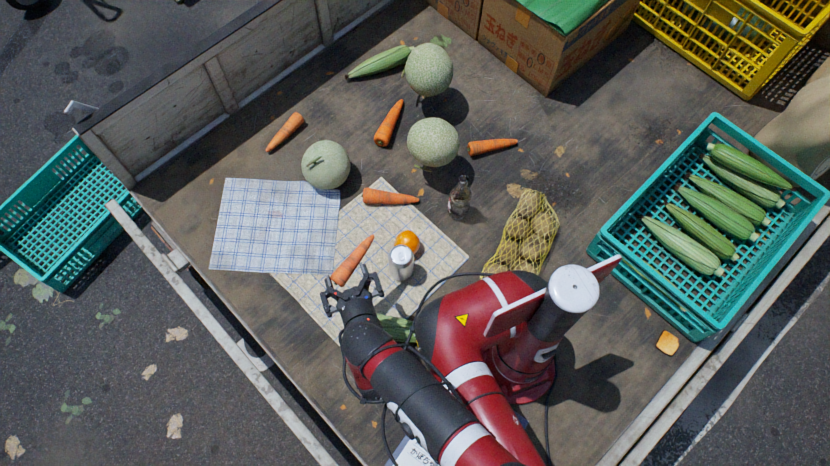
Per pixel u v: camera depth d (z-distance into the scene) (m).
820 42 1.954
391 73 1.911
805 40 1.866
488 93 1.880
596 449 1.453
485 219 1.703
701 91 1.884
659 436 1.494
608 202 1.725
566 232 1.687
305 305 1.595
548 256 1.657
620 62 1.930
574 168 1.771
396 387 0.984
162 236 1.816
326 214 1.703
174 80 1.577
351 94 1.878
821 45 1.958
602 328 1.575
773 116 1.846
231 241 1.673
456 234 1.684
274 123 1.834
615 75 1.909
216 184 1.747
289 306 1.598
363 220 1.697
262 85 1.871
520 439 1.050
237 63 1.723
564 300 0.969
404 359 1.020
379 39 1.967
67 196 2.451
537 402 1.498
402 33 1.977
